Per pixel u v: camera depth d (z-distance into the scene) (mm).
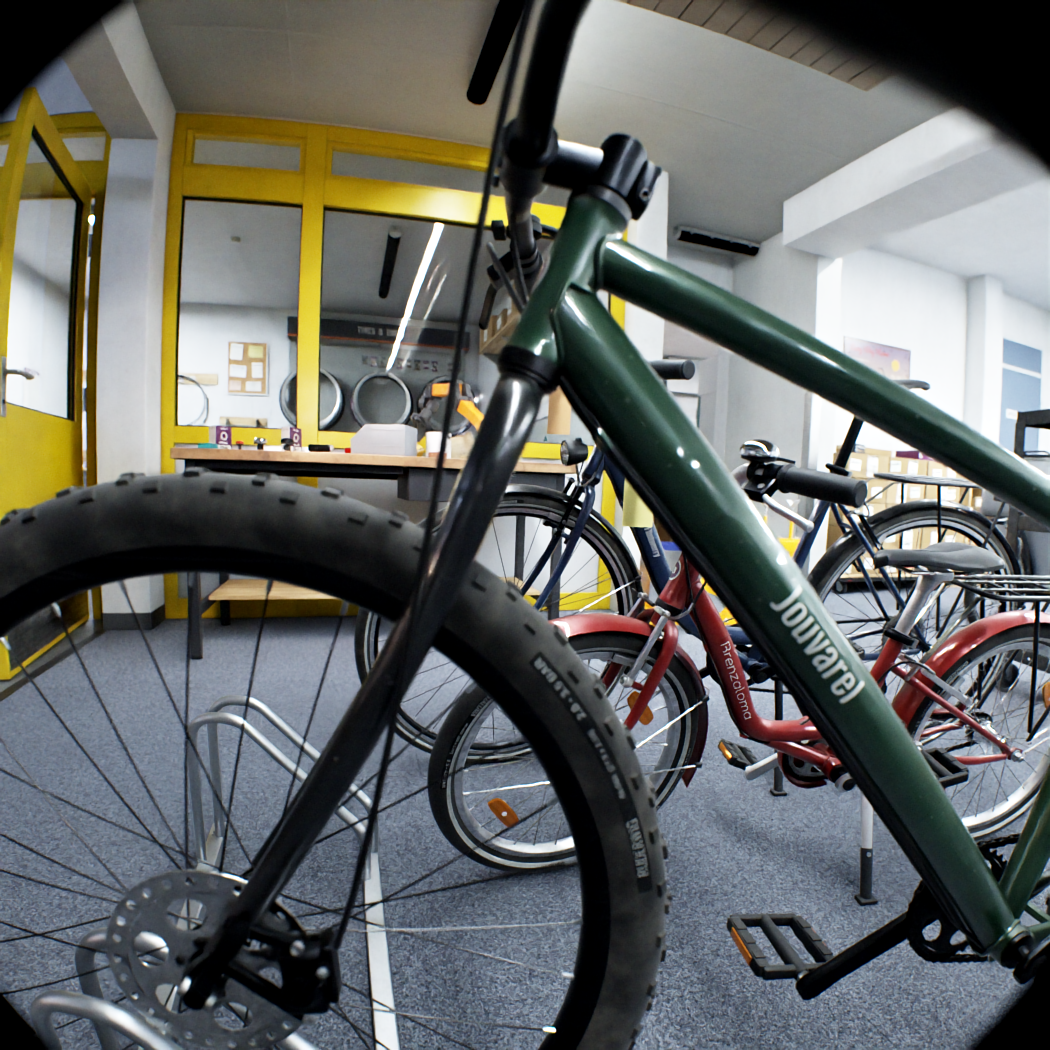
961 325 4984
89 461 2630
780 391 3823
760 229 3732
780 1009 731
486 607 388
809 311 3534
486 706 868
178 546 376
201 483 371
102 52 1670
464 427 6841
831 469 1307
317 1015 710
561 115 2636
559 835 1169
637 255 381
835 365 395
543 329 378
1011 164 2084
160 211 2480
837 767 990
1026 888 449
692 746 1040
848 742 426
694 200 3414
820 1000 740
